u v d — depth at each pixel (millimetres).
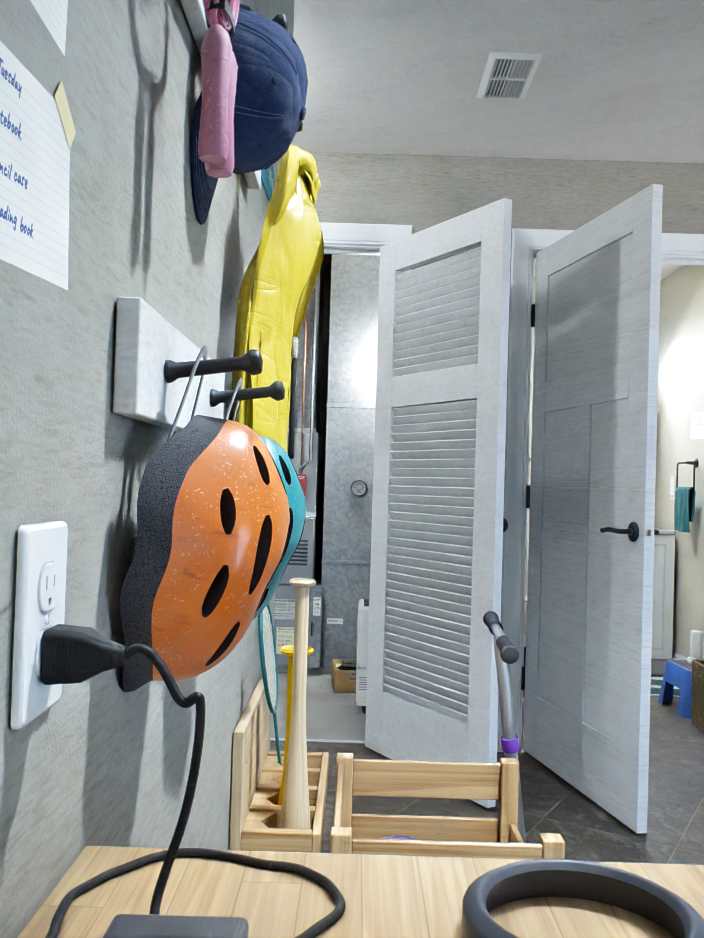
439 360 3200
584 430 3105
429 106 3119
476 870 603
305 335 4903
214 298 1111
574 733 3099
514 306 3545
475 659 2935
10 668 484
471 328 3027
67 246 552
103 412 645
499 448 2884
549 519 3371
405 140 3432
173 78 840
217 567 674
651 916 536
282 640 4829
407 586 3299
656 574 5089
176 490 673
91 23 589
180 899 548
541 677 3392
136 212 720
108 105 633
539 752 3371
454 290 3132
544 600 3390
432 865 608
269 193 1676
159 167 795
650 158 3538
